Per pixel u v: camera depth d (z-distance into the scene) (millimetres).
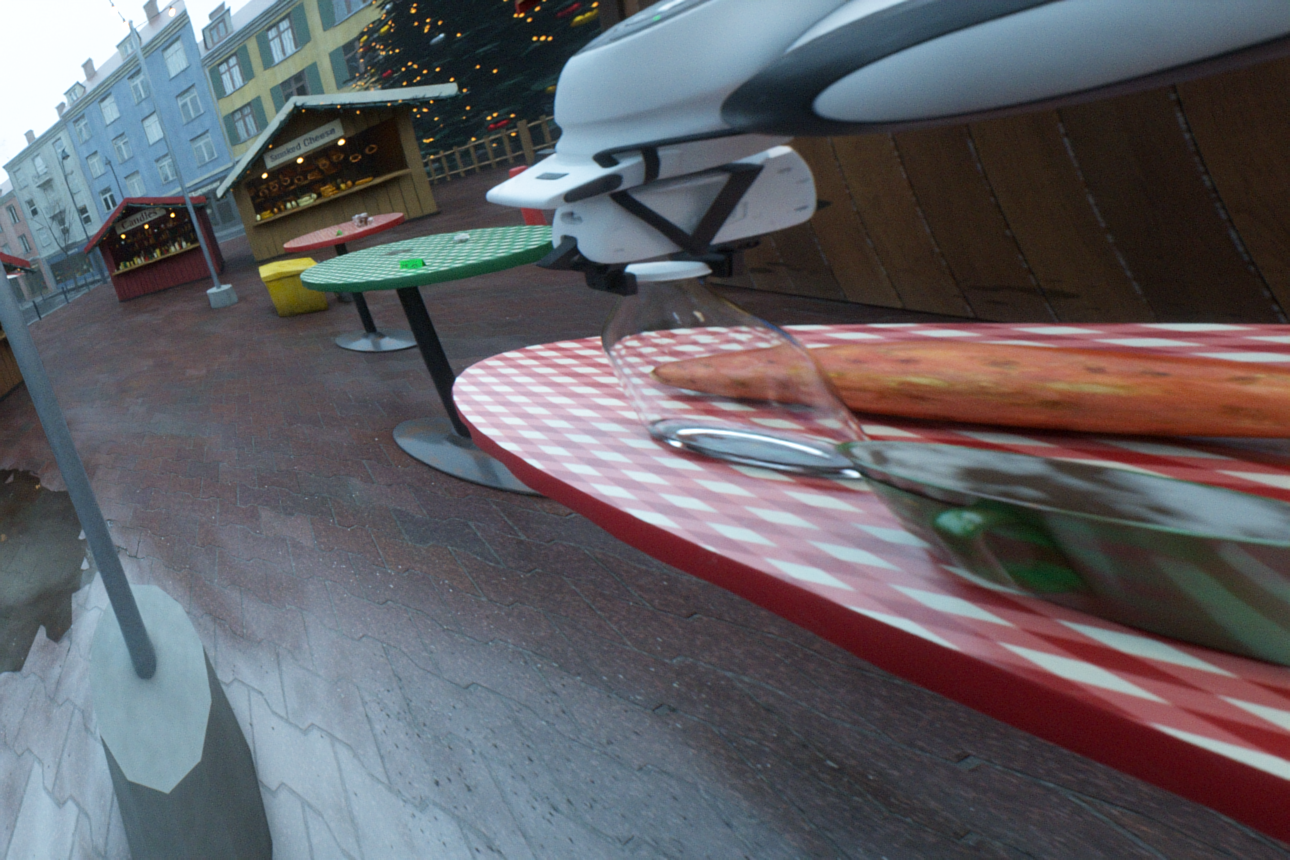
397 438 1736
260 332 3581
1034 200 1586
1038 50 277
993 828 865
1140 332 564
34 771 1144
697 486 467
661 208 426
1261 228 1419
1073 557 360
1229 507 358
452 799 907
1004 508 363
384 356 2438
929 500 380
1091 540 354
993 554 377
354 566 1306
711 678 1002
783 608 402
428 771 938
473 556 1257
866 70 298
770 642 1043
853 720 952
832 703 969
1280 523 352
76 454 970
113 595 973
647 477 482
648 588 1138
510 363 710
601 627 1083
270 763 996
